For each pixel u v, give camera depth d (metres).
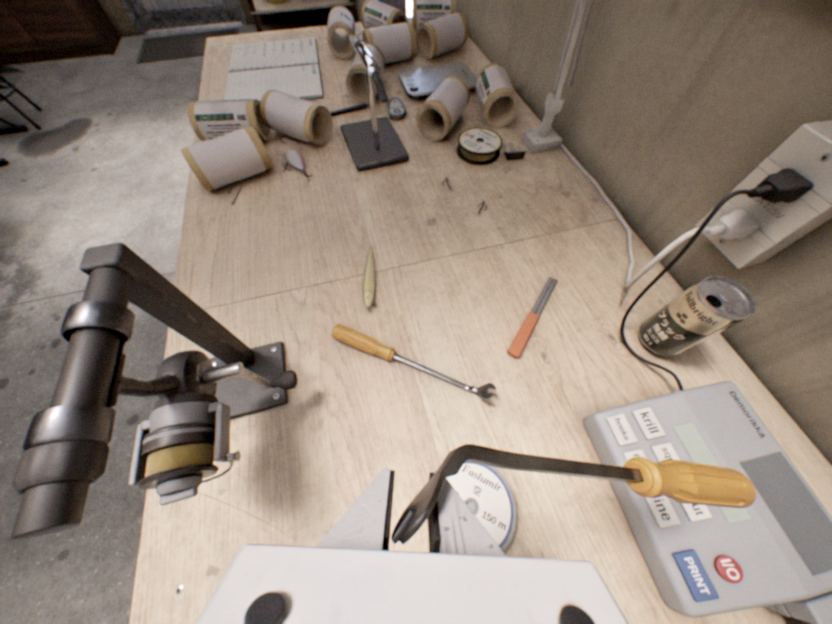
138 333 1.211
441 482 0.104
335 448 0.330
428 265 0.453
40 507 0.135
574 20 0.446
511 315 0.413
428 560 0.061
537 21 0.594
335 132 0.618
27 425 1.040
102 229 1.482
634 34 0.424
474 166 0.568
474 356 0.383
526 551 0.288
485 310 0.416
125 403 1.078
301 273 0.445
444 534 0.094
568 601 0.056
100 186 1.634
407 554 0.062
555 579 0.060
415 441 0.334
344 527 0.094
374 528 0.094
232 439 0.334
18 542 0.883
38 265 1.373
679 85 0.385
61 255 1.402
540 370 0.375
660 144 0.425
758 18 0.305
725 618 0.266
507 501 0.288
